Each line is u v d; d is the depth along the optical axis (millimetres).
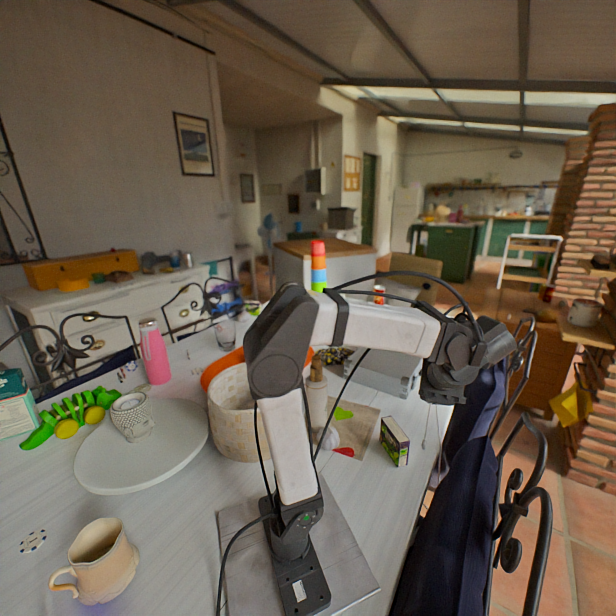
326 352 1154
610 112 2430
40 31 1666
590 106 3291
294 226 5545
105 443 674
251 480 651
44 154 1777
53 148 1806
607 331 1420
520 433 1787
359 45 2609
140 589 473
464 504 550
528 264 5849
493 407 873
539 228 5592
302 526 449
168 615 443
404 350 404
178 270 1998
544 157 5675
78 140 1898
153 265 2161
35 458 716
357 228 4737
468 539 497
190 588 473
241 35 2678
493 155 6079
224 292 2818
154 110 2242
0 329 1758
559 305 2087
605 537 1247
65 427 758
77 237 1987
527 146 5757
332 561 497
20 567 503
